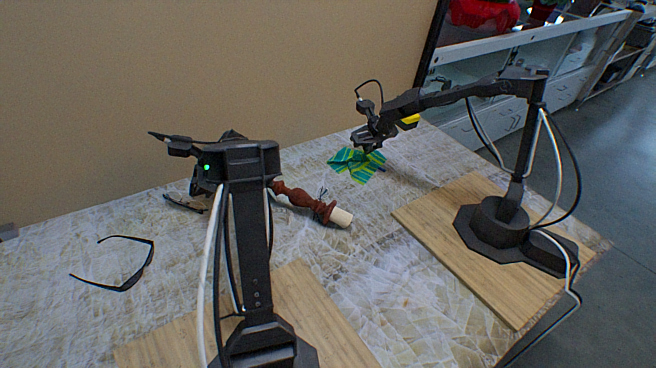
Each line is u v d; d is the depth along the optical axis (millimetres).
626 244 2098
